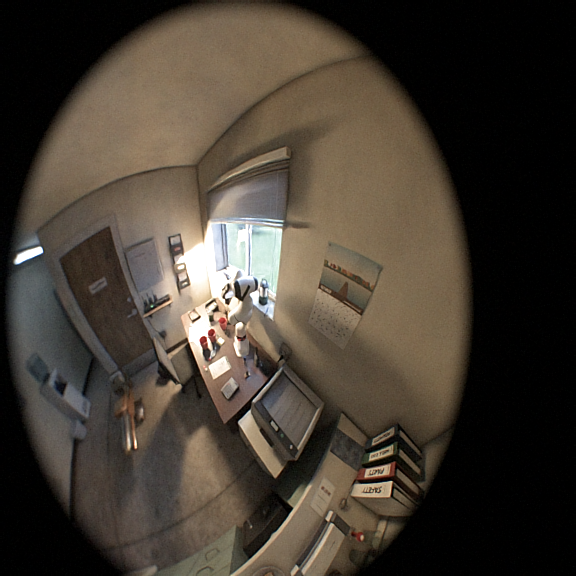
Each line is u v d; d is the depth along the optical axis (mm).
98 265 859
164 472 792
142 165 739
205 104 365
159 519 401
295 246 628
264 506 574
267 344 1188
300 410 633
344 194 316
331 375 622
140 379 1625
